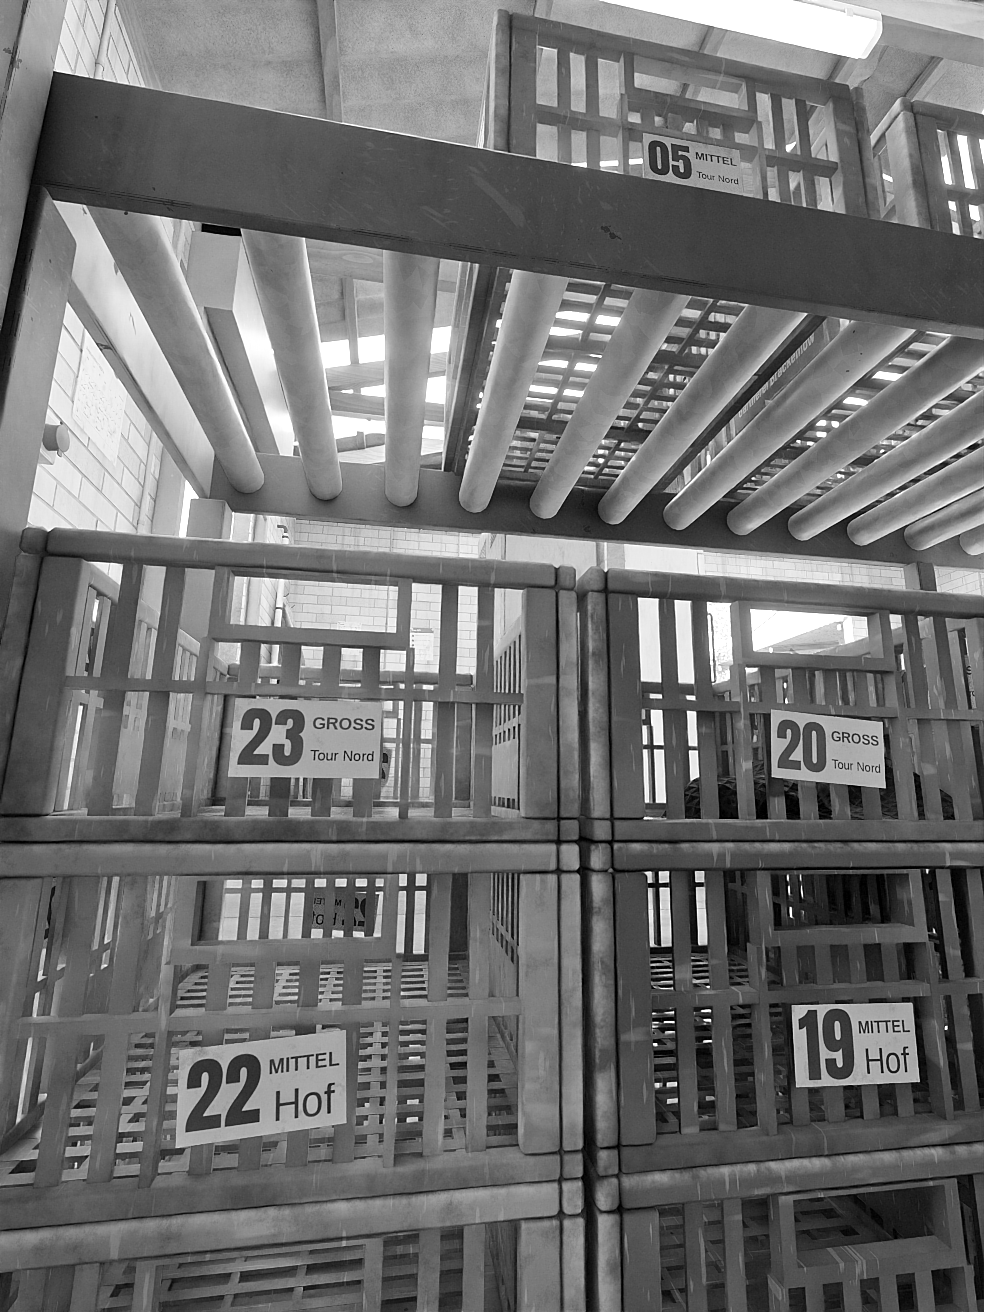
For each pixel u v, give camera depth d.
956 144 0.520
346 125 0.388
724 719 0.783
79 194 0.353
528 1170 0.308
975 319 0.445
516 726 0.480
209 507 0.728
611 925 0.338
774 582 0.398
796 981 0.357
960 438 0.627
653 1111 0.323
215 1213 0.285
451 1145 0.332
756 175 0.473
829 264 0.432
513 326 0.486
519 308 0.467
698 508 0.788
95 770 0.318
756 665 0.389
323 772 0.328
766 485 0.779
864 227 0.445
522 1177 0.307
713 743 0.377
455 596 0.368
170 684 0.326
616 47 0.468
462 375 0.615
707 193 0.427
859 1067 0.344
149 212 0.364
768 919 0.354
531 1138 0.311
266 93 2.533
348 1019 0.309
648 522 0.853
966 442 0.629
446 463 0.785
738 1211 0.327
